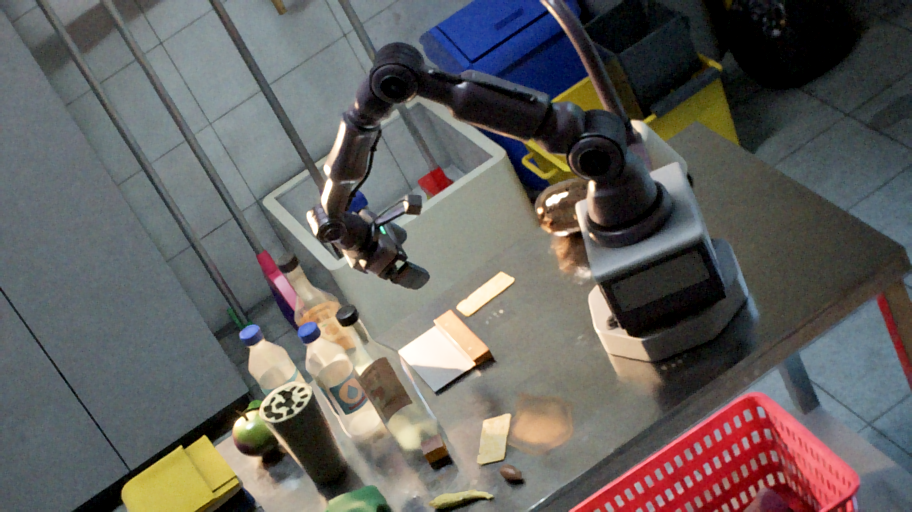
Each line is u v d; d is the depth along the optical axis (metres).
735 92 4.909
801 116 4.703
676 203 2.912
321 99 5.006
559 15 2.983
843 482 3.289
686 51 4.494
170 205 4.680
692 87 4.471
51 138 4.302
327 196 2.987
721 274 2.917
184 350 4.644
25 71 4.216
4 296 4.423
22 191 4.330
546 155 4.560
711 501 3.548
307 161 4.759
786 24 4.682
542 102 2.811
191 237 4.735
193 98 4.881
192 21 4.793
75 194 4.378
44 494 4.672
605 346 3.014
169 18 4.769
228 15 4.533
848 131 4.572
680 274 2.872
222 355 4.686
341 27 4.941
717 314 2.922
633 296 2.893
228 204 4.734
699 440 3.501
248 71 4.902
